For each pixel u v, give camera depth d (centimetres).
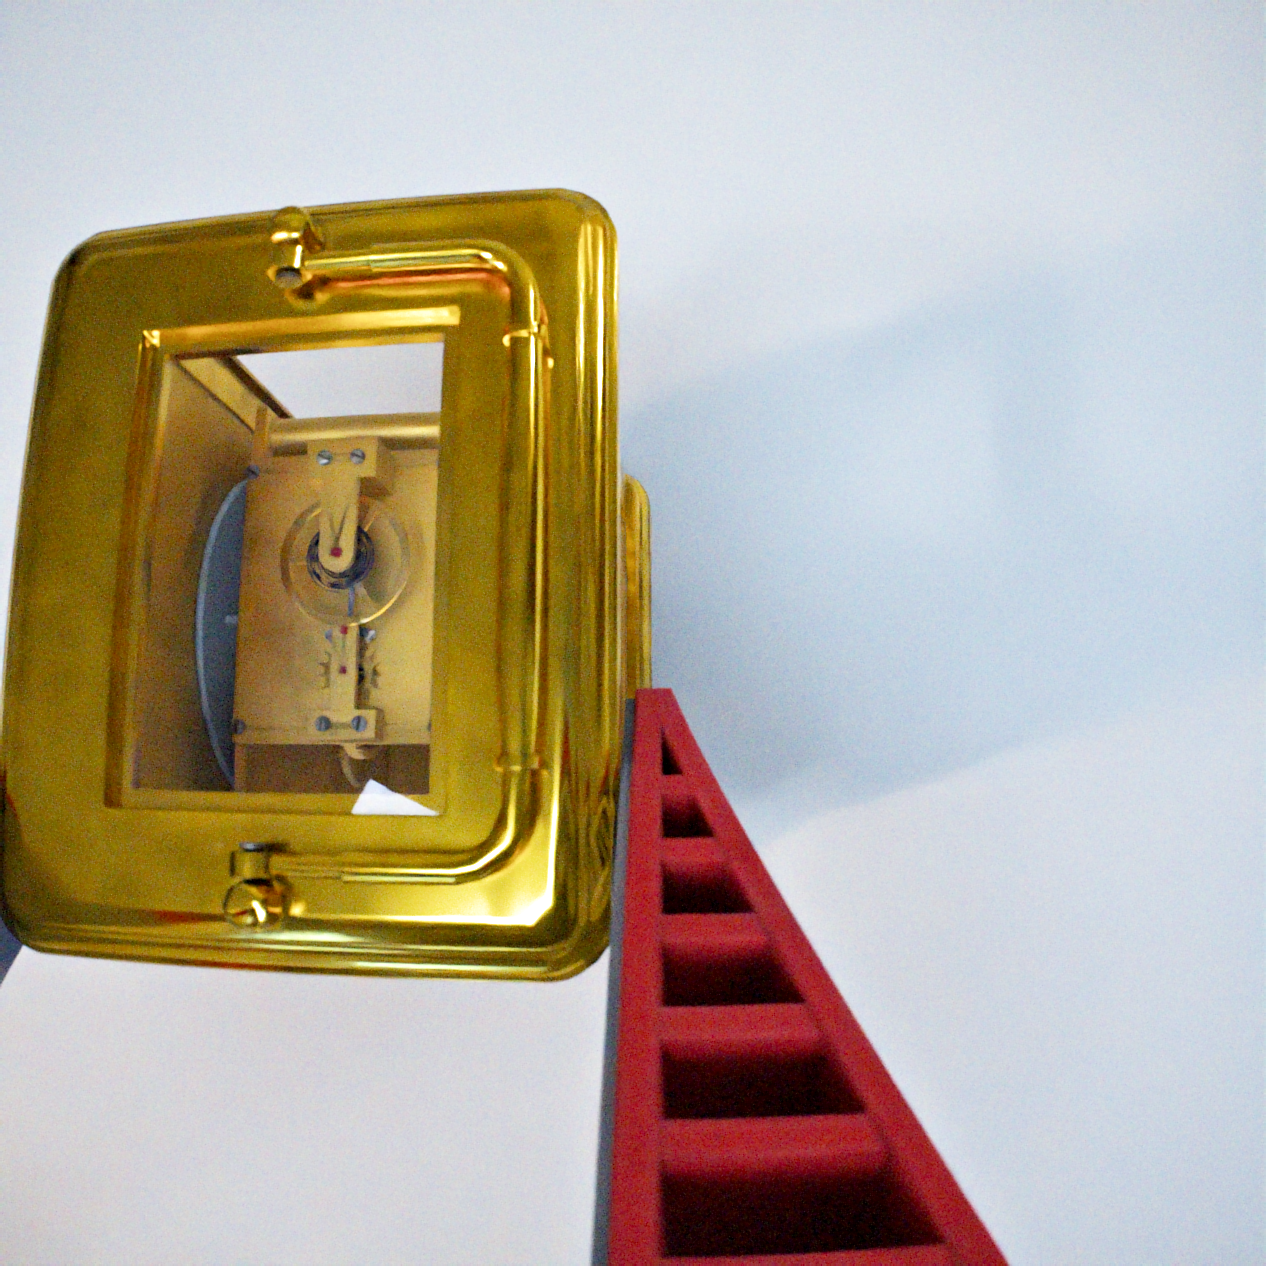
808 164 23.3
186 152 24.3
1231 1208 19.1
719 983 8.4
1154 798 20.6
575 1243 19.8
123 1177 20.4
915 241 22.9
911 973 20.3
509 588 10.1
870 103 23.5
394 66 24.4
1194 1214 19.1
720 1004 8.5
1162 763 20.7
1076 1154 19.5
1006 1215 19.4
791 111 23.6
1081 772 20.8
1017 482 21.8
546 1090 20.3
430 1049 20.6
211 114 24.5
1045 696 21.1
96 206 24.3
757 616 21.7
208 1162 20.4
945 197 23.0
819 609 21.6
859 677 21.4
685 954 8.3
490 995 20.7
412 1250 19.9
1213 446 21.8
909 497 21.9
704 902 9.4
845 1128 6.4
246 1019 20.9
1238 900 20.2
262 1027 20.8
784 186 23.2
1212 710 20.8
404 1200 20.1
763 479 22.1
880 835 20.8
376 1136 20.3
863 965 20.4
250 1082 20.6
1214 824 20.5
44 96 25.0
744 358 22.6
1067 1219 19.3
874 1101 6.6
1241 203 22.7
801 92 23.6
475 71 24.2
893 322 22.6
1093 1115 19.6
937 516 21.8
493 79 24.1
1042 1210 19.4
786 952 8.0
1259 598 21.2
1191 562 21.4
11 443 23.3
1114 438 21.9
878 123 23.4
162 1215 20.2
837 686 21.4
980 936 20.4
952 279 22.7
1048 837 20.6
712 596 21.8
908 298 22.6
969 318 22.5
